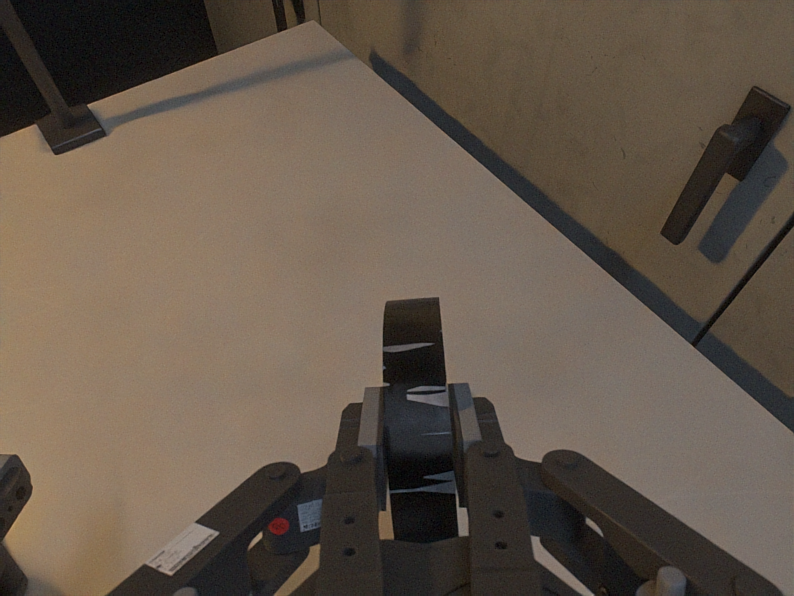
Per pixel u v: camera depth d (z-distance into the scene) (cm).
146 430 49.6
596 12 56.5
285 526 14.7
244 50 80.4
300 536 14.9
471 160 68.7
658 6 51.1
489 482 14.3
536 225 63.1
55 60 227.6
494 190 66.0
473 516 12.4
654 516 12.9
